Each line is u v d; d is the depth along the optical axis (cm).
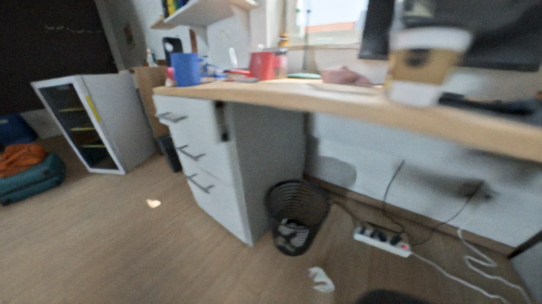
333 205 92.1
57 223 69.2
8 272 45.7
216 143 36.9
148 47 179.7
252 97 25.7
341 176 96.5
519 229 49.5
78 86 76.7
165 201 92.0
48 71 194.3
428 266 55.2
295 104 21.8
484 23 30.4
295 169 90.5
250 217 59.4
